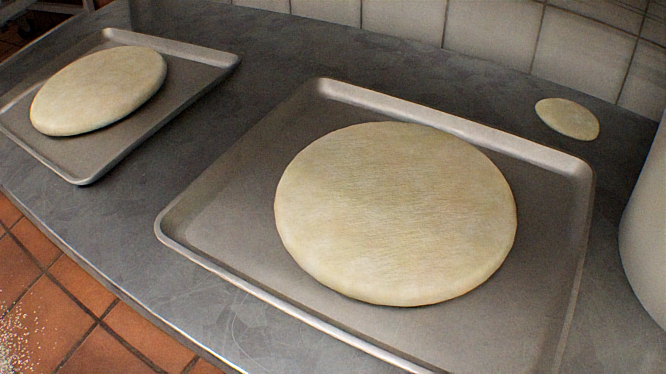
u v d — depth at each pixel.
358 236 0.375
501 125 0.531
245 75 0.621
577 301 0.350
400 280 0.345
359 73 0.619
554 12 0.579
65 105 0.540
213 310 0.354
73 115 0.523
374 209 0.396
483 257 0.359
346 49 0.672
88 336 0.534
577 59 0.604
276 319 0.349
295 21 0.754
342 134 0.477
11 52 1.263
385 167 0.435
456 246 0.366
